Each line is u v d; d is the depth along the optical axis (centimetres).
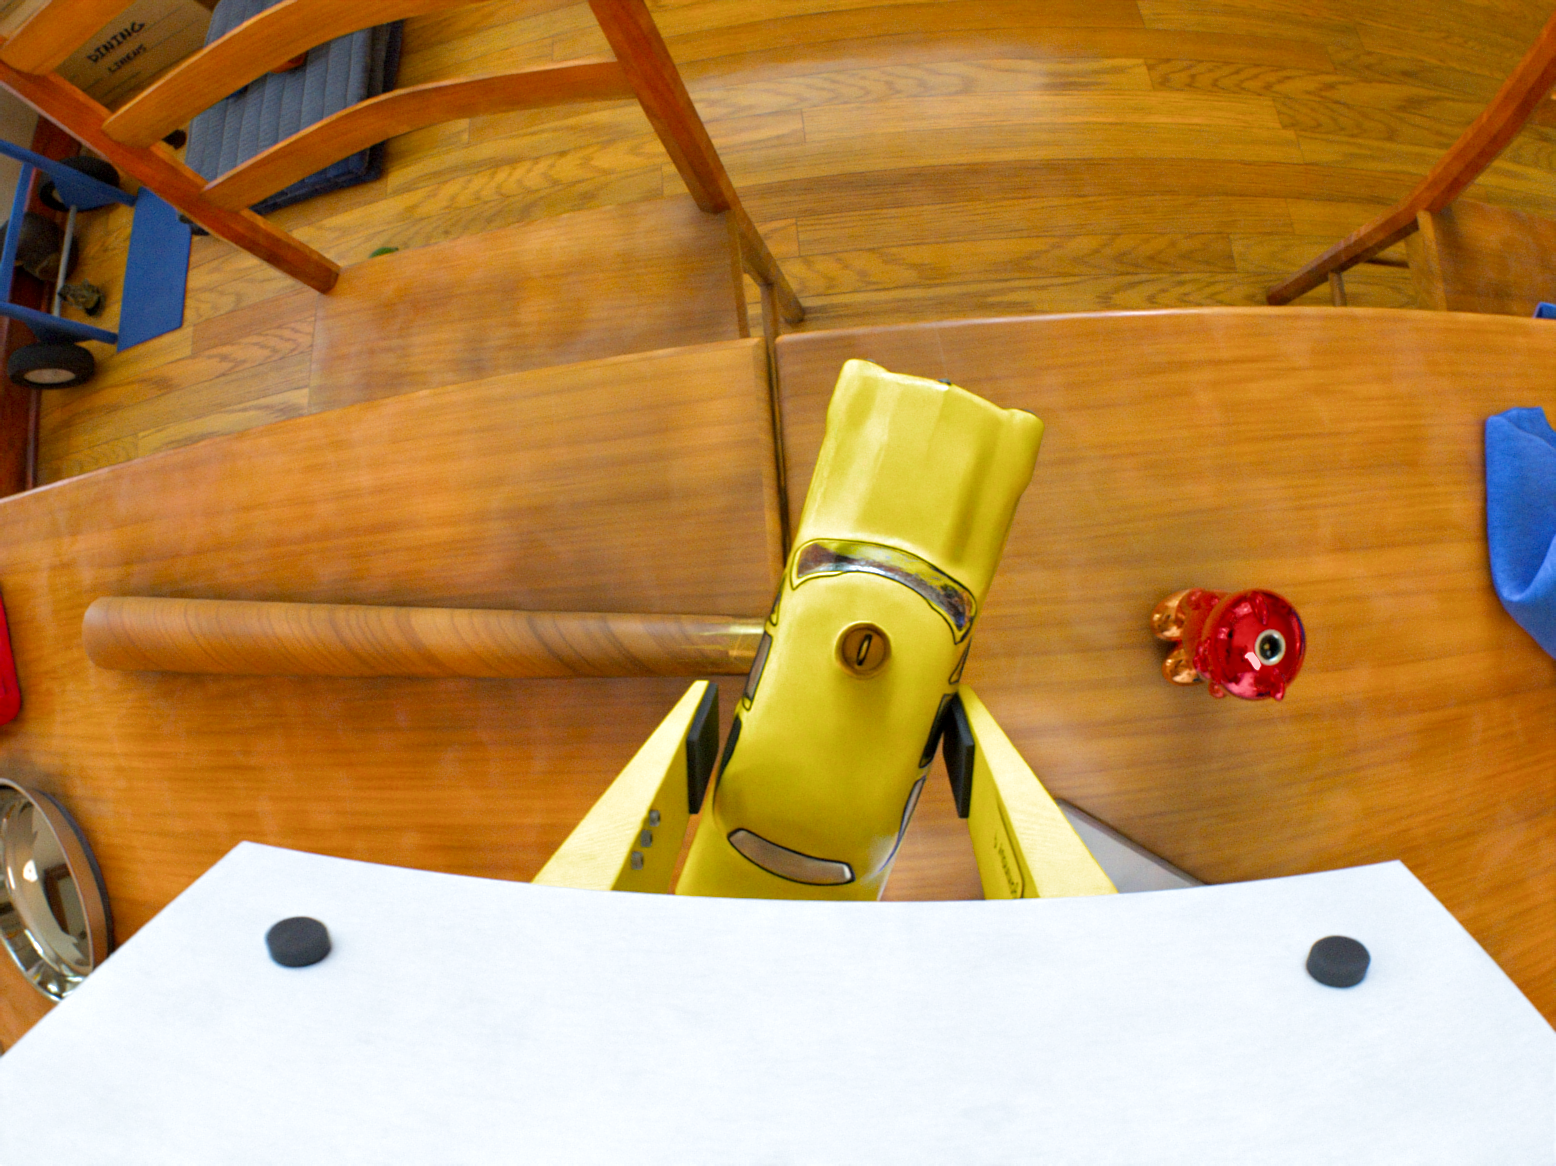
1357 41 96.3
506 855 39.8
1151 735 34.6
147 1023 5.3
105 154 46.6
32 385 131.9
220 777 43.3
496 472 39.9
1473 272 56.3
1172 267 104.1
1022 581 35.8
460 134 123.6
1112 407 35.0
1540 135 88.6
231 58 43.5
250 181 56.9
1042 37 106.8
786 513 39.4
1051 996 6.2
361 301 75.8
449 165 123.8
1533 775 30.3
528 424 39.6
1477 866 30.9
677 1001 6.4
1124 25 104.4
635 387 38.7
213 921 6.9
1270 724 33.6
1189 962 6.4
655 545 38.5
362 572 41.3
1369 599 32.6
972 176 109.1
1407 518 32.2
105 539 45.4
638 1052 5.8
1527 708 30.5
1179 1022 5.7
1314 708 33.1
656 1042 5.9
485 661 37.0
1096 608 35.2
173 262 135.1
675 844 15.4
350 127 54.4
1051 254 107.3
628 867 11.7
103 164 128.7
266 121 117.2
